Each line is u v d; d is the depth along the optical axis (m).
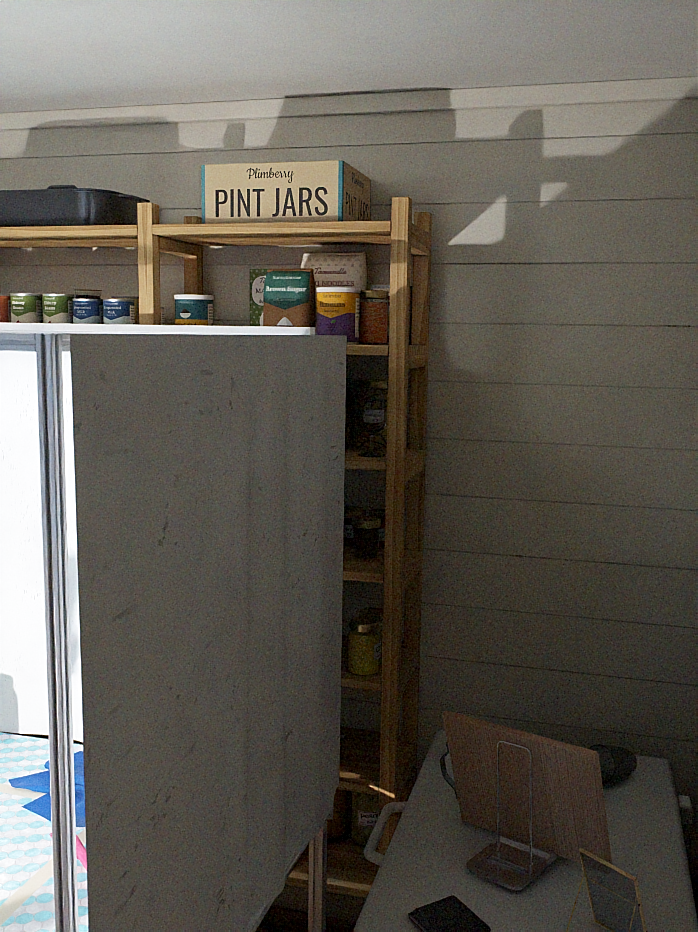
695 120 2.077
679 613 2.230
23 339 0.980
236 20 1.734
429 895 1.640
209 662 1.374
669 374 2.163
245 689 1.489
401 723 2.457
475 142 2.208
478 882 1.681
